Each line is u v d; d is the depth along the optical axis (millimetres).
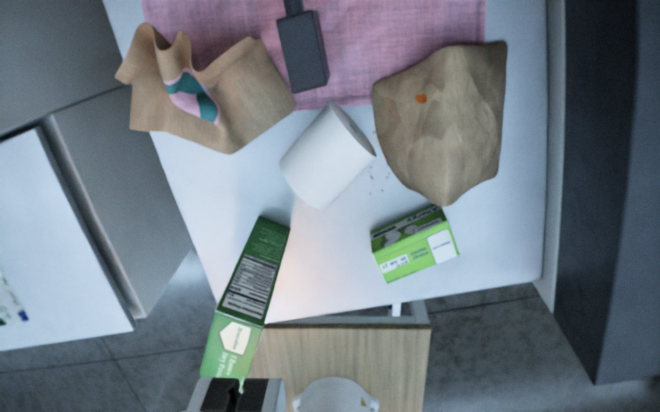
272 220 509
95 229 635
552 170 439
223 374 382
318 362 805
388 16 388
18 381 1778
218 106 428
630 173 293
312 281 550
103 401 1779
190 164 481
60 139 564
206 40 411
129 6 398
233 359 372
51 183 556
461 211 484
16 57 487
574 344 445
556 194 438
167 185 855
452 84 359
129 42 416
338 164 395
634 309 353
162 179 838
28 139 525
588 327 403
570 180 398
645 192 299
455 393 1577
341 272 540
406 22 389
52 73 554
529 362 1473
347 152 388
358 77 419
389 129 422
